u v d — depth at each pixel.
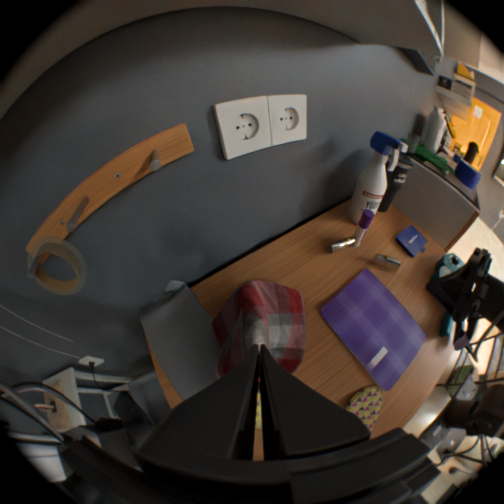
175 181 0.194
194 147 0.176
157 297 0.316
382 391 0.165
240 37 0.082
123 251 0.209
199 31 0.059
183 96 0.120
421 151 0.335
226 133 0.175
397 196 0.453
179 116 0.136
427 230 0.390
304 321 0.263
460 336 0.110
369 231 0.367
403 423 0.109
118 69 0.052
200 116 0.149
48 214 0.090
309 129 0.238
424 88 0.231
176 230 0.248
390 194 0.343
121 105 0.087
